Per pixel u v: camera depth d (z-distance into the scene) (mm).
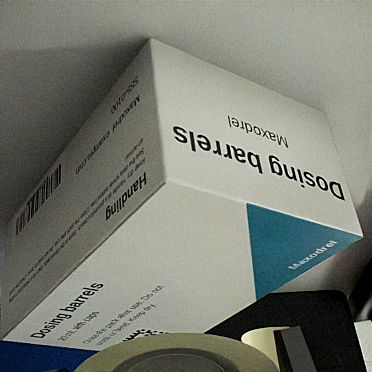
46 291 264
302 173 249
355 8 237
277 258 259
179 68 237
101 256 240
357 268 448
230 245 244
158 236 231
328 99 282
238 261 257
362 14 240
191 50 247
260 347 182
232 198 215
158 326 311
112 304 281
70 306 278
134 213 215
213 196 211
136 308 288
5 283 317
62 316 287
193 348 169
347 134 306
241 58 254
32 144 286
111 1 222
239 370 156
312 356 144
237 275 269
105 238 229
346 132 305
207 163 216
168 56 237
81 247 244
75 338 313
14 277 306
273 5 232
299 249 254
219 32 240
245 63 256
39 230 292
